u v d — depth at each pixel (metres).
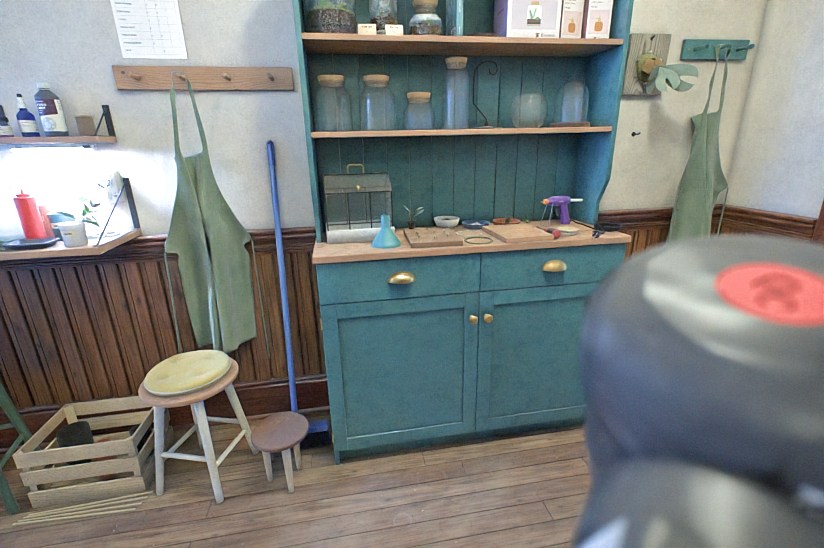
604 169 1.658
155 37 1.471
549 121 1.768
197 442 1.832
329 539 1.372
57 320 1.690
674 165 1.994
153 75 1.490
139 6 1.436
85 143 1.531
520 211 1.871
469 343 1.597
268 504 1.510
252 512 1.479
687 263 0.141
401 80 1.613
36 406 1.783
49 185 1.552
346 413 1.603
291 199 1.722
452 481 1.592
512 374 1.689
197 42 1.497
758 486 0.097
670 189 2.030
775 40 1.811
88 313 1.710
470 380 1.651
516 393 1.723
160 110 1.541
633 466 0.115
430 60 1.610
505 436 1.825
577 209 1.865
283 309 1.692
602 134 1.654
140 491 1.579
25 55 1.422
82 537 1.403
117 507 1.508
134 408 1.778
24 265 1.599
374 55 1.569
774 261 0.133
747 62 1.900
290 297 1.836
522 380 1.708
